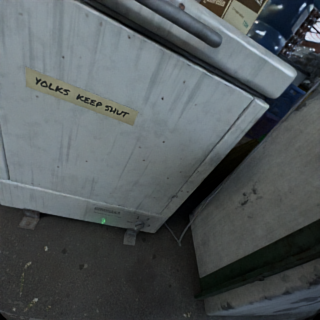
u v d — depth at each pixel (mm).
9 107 267
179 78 247
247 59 230
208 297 495
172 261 560
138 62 231
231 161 700
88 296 409
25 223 458
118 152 334
